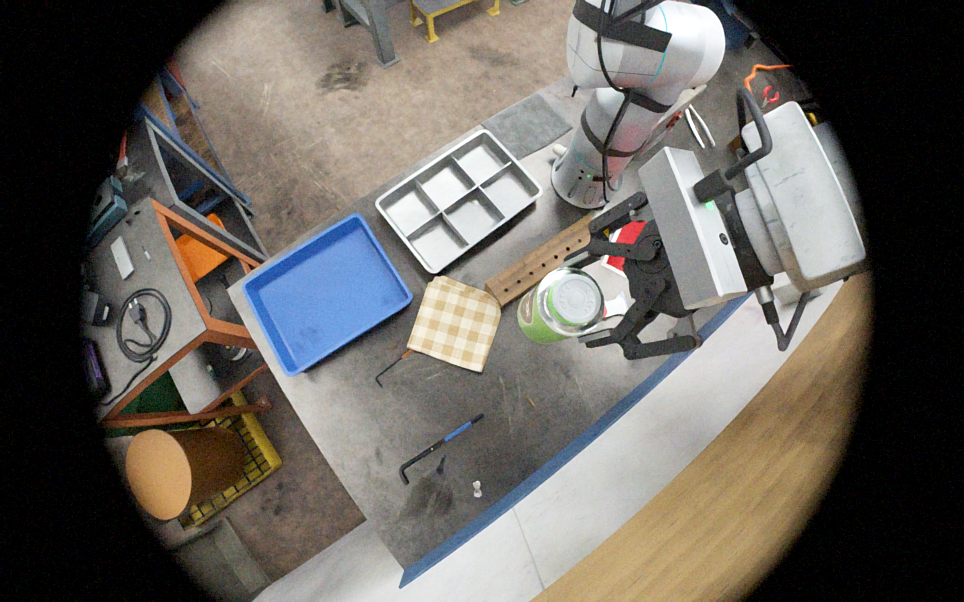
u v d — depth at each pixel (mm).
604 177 655
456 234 754
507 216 730
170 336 693
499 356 708
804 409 246
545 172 799
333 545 1319
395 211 766
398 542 628
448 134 1782
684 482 285
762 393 311
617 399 697
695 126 847
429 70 1871
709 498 245
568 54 472
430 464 661
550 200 784
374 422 674
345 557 1013
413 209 768
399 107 1811
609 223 305
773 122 163
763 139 142
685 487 278
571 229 728
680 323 264
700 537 217
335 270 732
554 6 2021
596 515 406
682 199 177
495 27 1959
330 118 1787
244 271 1138
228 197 1483
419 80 1853
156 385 1076
